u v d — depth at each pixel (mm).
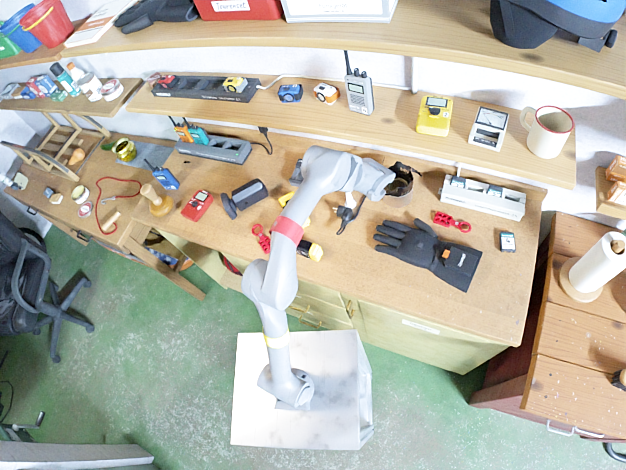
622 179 716
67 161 1788
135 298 2216
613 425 682
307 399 781
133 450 1645
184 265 2060
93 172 1678
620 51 404
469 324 866
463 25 492
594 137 713
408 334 1200
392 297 948
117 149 1604
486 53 450
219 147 1353
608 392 723
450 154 741
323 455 1560
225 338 1954
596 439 1174
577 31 366
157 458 1698
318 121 871
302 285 1189
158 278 2248
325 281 1014
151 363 1975
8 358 2231
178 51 1065
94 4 971
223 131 1371
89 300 2298
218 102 1005
